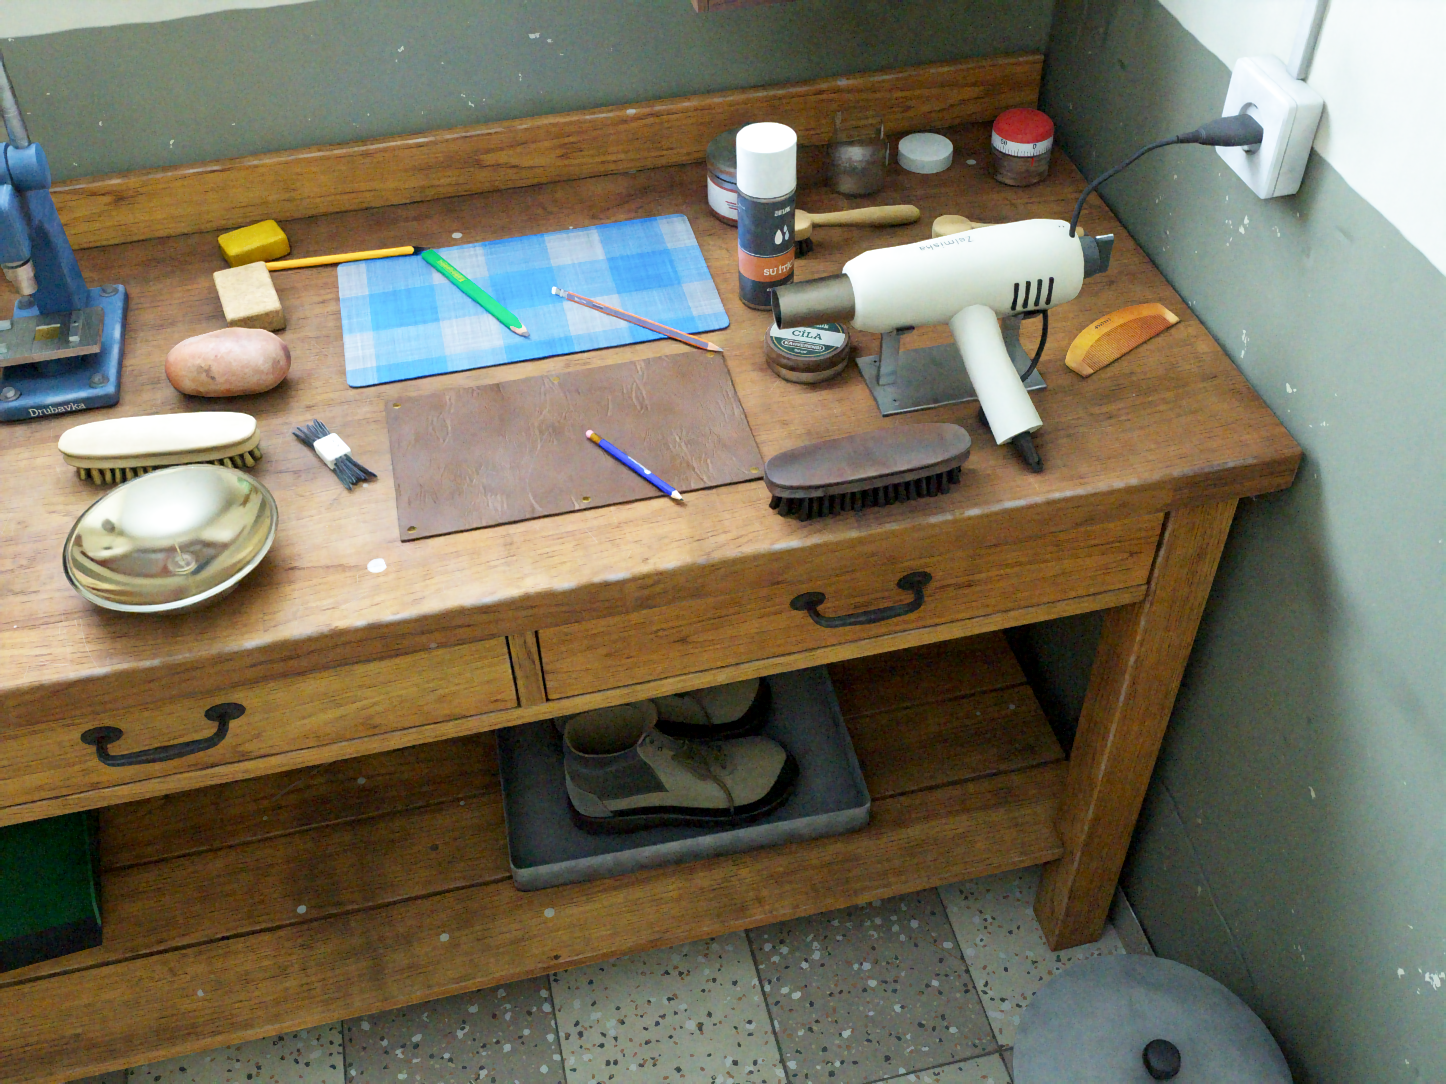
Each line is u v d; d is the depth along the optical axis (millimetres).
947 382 1261
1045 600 1315
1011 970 1782
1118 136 1442
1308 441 1211
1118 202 1468
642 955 1807
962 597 1284
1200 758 1513
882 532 1142
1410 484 1089
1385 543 1133
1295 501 1247
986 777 1769
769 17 1478
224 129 1425
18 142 1172
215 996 1573
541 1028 1741
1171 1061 1328
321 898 1657
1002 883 1869
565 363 1298
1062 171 1512
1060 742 1906
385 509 1166
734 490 1174
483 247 1428
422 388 1276
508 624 1114
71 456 1179
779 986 1773
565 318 1341
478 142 1465
